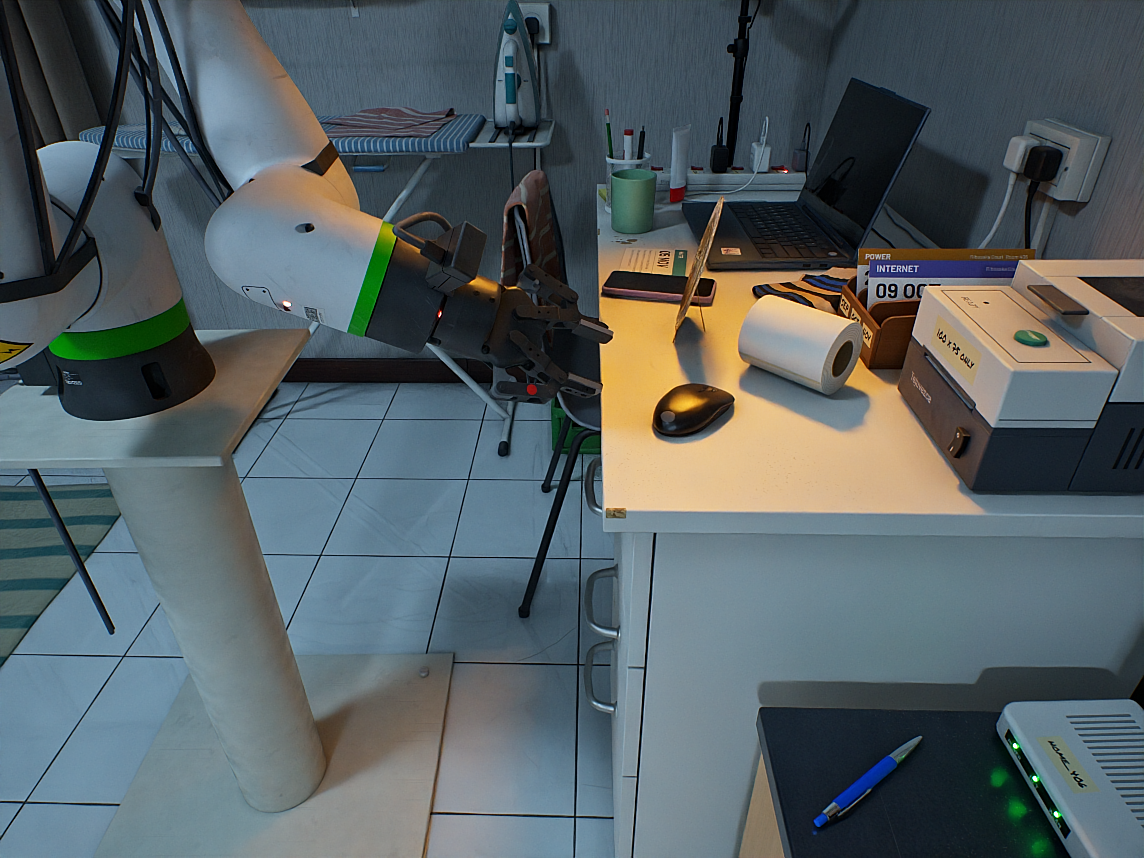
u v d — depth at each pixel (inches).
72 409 29.87
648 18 71.56
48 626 59.78
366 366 92.75
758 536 25.52
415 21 72.40
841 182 46.62
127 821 45.46
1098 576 25.96
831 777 24.75
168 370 30.33
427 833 45.05
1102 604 26.67
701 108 75.75
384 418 86.63
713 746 31.97
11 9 66.79
